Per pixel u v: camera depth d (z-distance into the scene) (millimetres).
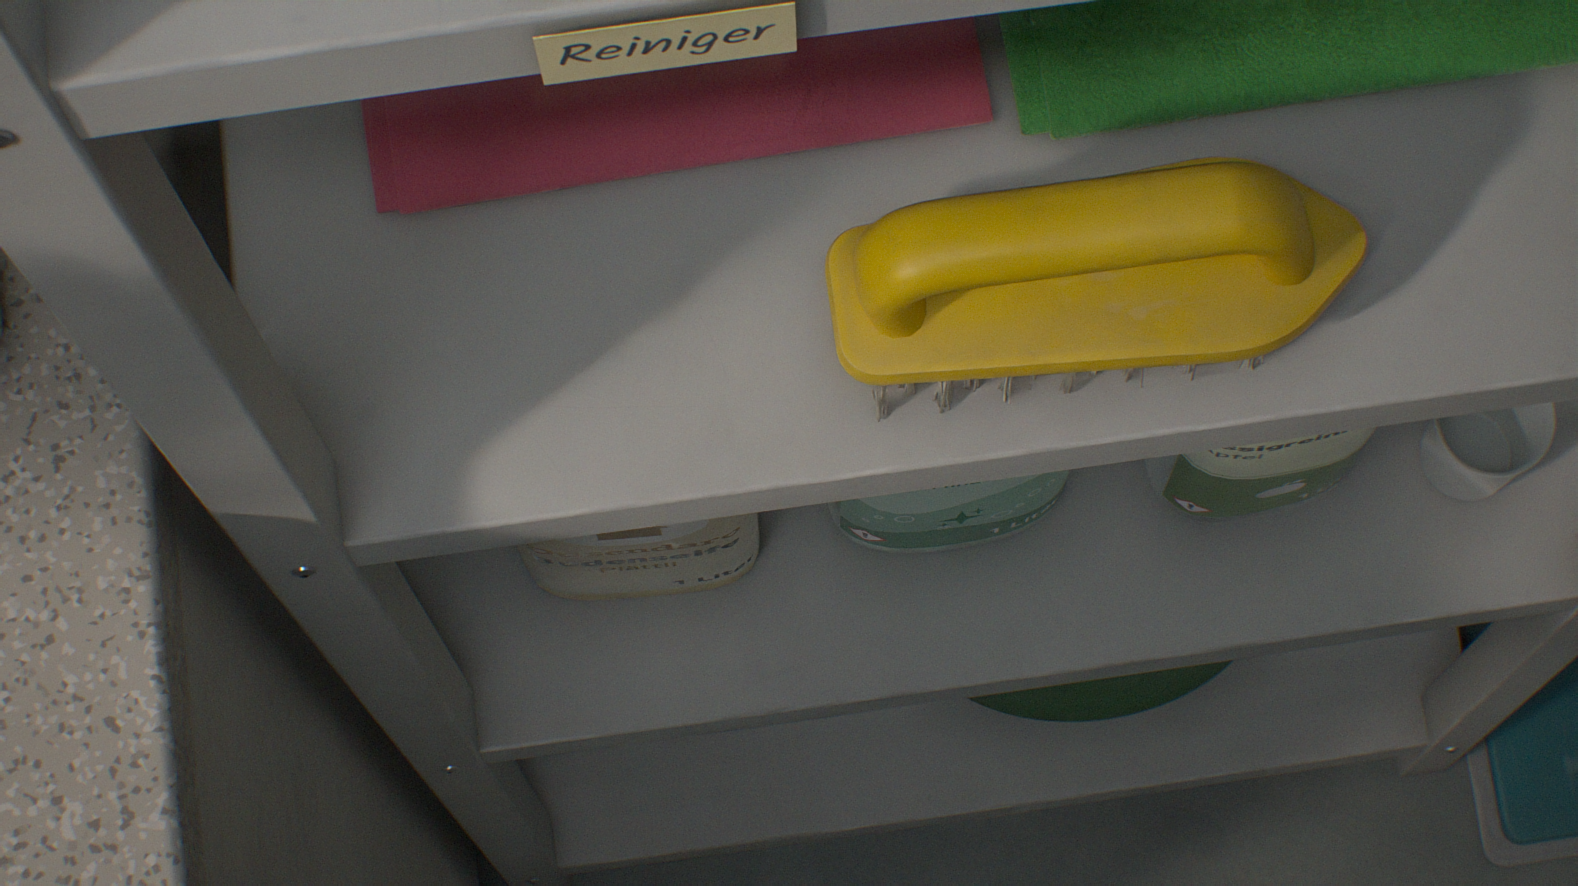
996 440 910
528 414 915
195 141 991
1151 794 1703
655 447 912
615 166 930
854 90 936
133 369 715
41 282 650
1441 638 1622
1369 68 930
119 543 824
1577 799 1677
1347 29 933
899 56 938
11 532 825
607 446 912
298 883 1002
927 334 882
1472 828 1693
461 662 1262
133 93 567
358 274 928
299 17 562
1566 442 1279
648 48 574
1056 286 885
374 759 1245
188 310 685
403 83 581
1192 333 881
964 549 1271
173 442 775
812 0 570
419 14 561
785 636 1262
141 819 803
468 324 923
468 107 936
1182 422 911
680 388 917
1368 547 1268
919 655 1259
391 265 929
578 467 910
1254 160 899
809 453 910
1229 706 1614
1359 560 1267
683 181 935
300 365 921
